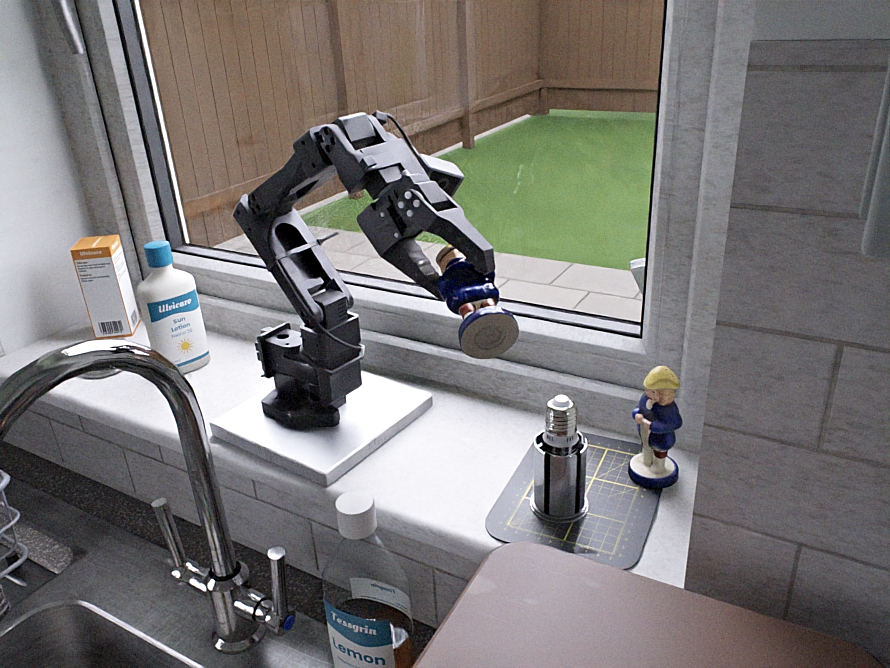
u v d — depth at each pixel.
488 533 0.628
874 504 0.455
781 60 0.385
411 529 0.652
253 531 0.838
